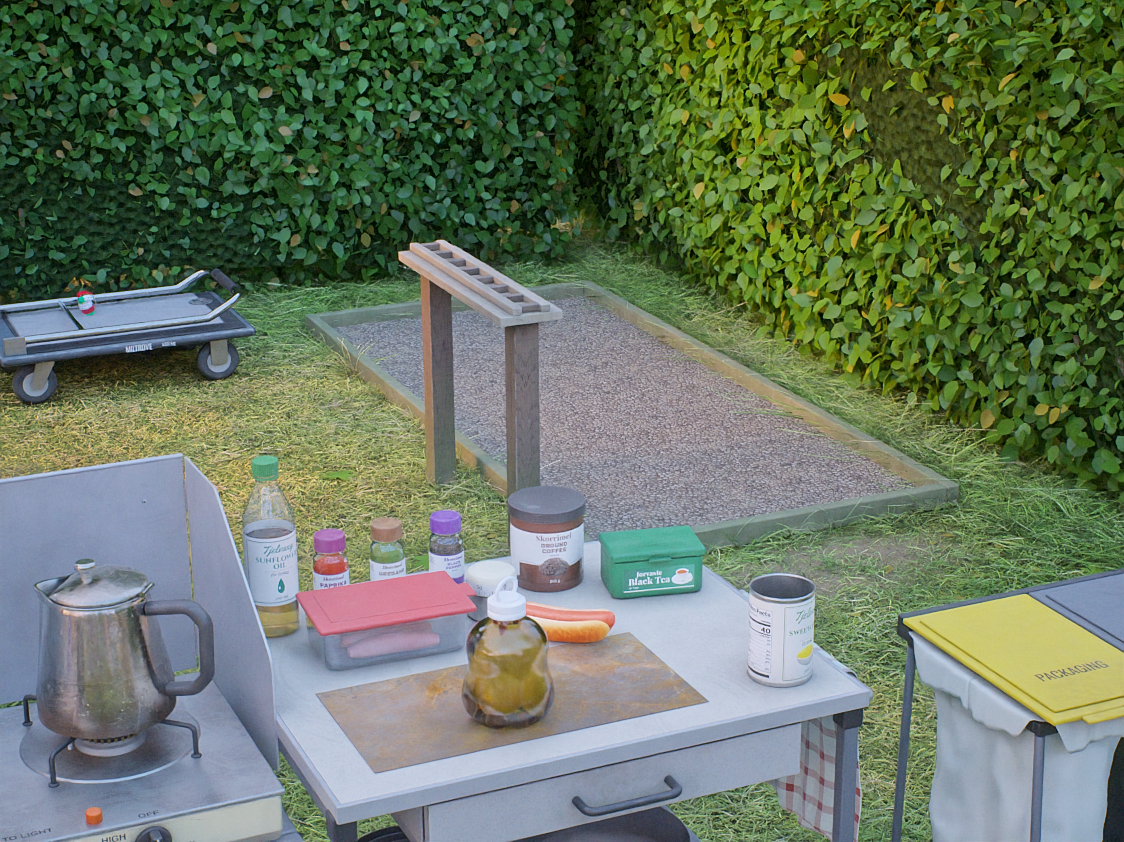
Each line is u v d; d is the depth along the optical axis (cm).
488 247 713.8
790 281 611.5
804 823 256.7
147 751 221.7
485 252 705.1
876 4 534.4
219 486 517.3
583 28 701.8
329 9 651.0
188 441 552.3
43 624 218.0
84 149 635.7
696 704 226.7
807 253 596.1
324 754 216.3
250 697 231.6
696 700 227.3
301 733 220.8
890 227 558.1
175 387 598.2
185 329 596.6
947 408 570.0
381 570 251.2
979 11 504.6
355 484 518.0
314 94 659.2
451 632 245.1
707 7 607.8
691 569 254.2
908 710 284.8
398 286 673.3
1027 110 484.2
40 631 219.4
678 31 650.1
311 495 513.5
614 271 715.4
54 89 627.6
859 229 568.7
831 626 436.9
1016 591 290.1
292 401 584.0
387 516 499.5
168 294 682.8
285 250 669.7
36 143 626.5
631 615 249.4
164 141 643.6
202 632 216.7
